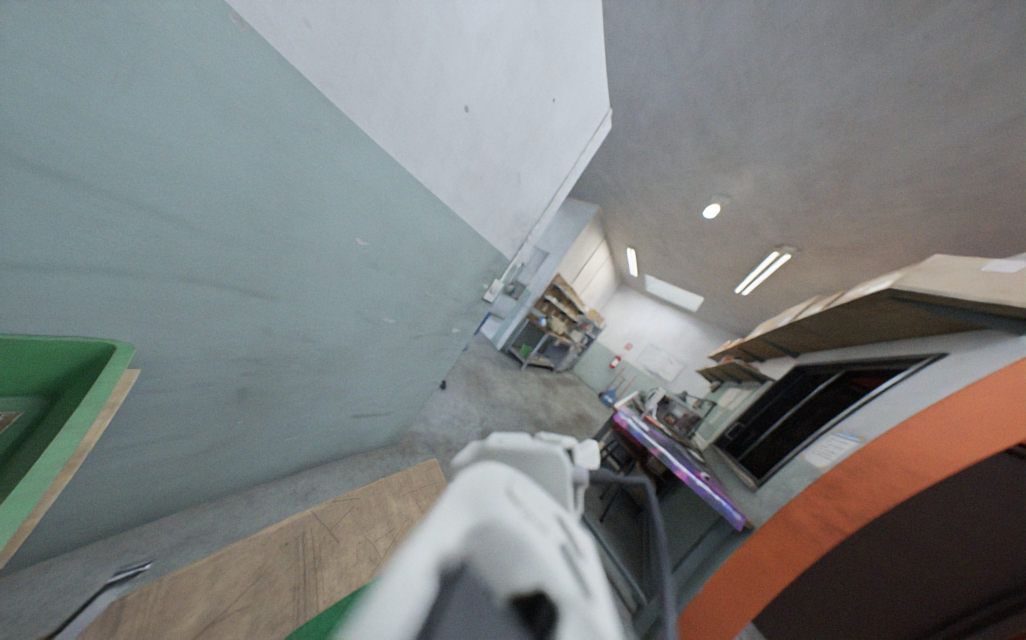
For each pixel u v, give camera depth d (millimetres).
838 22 1327
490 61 633
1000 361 1021
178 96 426
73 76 395
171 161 447
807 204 1989
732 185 2141
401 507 303
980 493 1801
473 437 1725
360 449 1130
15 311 466
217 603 202
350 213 603
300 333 684
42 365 441
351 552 249
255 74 447
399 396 1098
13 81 386
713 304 4322
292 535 239
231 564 215
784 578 1089
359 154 559
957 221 1763
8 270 445
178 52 414
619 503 2201
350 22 478
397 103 557
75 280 469
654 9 1570
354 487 1026
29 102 393
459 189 746
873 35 1321
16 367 433
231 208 497
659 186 2603
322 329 714
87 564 699
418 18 525
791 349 2073
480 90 648
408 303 852
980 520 1789
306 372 758
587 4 731
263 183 502
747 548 1141
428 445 1421
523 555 68
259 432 781
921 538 1840
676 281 4374
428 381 1177
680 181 2393
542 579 67
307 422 864
